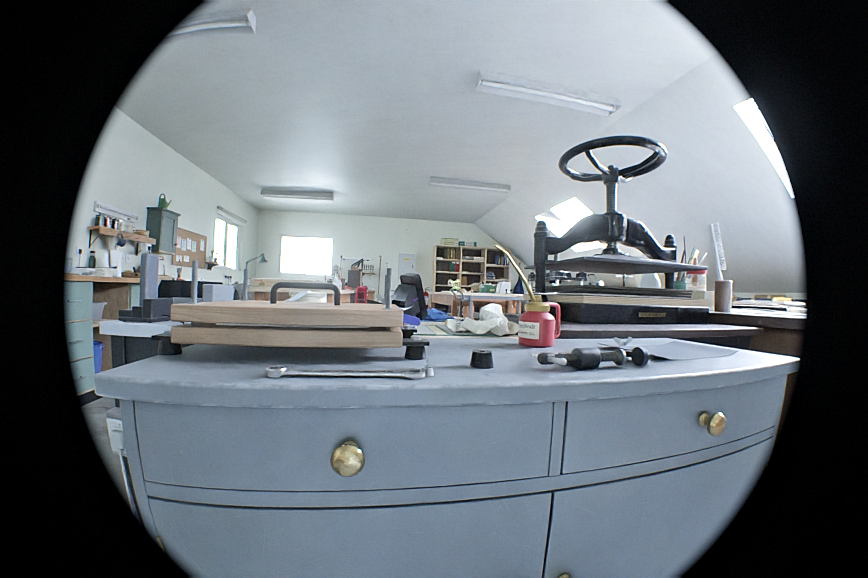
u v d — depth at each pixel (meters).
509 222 6.363
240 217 5.731
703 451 0.423
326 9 1.734
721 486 0.432
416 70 2.348
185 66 2.106
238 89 2.515
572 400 0.361
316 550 0.329
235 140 3.487
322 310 0.409
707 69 1.875
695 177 2.787
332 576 0.332
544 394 0.353
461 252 7.233
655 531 0.408
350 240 7.154
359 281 4.399
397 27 1.906
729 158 2.361
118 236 2.548
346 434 0.334
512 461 0.367
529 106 2.771
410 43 2.055
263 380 0.318
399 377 0.355
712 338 0.856
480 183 4.792
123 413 0.294
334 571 0.332
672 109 2.380
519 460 0.368
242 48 2.015
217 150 3.730
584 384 0.362
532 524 0.373
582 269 1.240
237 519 0.314
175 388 0.288
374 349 0.523
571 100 2.486
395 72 2.375
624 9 1.581
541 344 0.596
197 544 0.305
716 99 2.025
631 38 1.815
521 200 5.340
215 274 5.001
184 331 0.380
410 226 7.380
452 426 0.354
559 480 0.380
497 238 7.506
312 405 0.311
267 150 3.799
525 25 1.838
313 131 3.344
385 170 4.471
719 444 0.427
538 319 0.597
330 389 0.314
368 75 2.412
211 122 3.038
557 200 4.686
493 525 0.364
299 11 1.732
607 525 0.392
